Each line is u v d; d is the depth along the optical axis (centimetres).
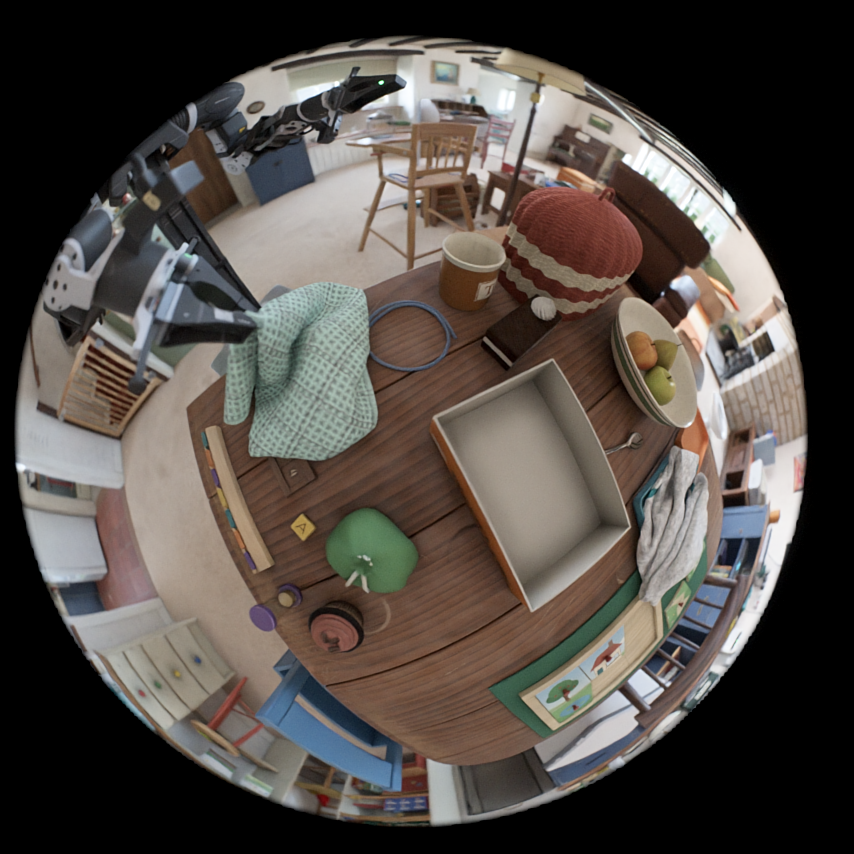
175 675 32.1
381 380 30.8
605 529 24.1
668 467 25.1
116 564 79.1
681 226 26.8
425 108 107.0
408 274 34.9
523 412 29.5
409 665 22.8
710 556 22.3
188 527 93.6
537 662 21.6
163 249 7.0
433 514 27.4
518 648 22.9
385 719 19.6
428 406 30.1
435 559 26.2
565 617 23.7
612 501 22.9
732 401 93.4
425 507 27.5
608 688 16.6
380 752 58.2
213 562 90.2
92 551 61.2
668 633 19.1
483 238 25.9
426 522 27.2
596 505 26.4
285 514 27.2
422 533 26.9
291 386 25.4
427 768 40.3
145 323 7.8
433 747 17.0
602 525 25.4
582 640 21.9
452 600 25.0
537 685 19.7
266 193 147.9
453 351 32.1
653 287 68.9
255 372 24.4
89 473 59.3
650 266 61.8
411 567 22.7
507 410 29.6
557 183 81.4
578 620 23.4
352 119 122.3
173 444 103.7
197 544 91.8
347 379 25.6
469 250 28.7
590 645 21.0
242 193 145.0
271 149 18.3
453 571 25.8
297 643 23.1
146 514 93.2
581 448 26.1
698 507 19.6
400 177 72.4
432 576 25.7
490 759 14.2
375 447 29.0
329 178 168.7
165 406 109.1
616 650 19.5
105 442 85.0
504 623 24.0
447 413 24.0
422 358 31.5
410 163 56.3
